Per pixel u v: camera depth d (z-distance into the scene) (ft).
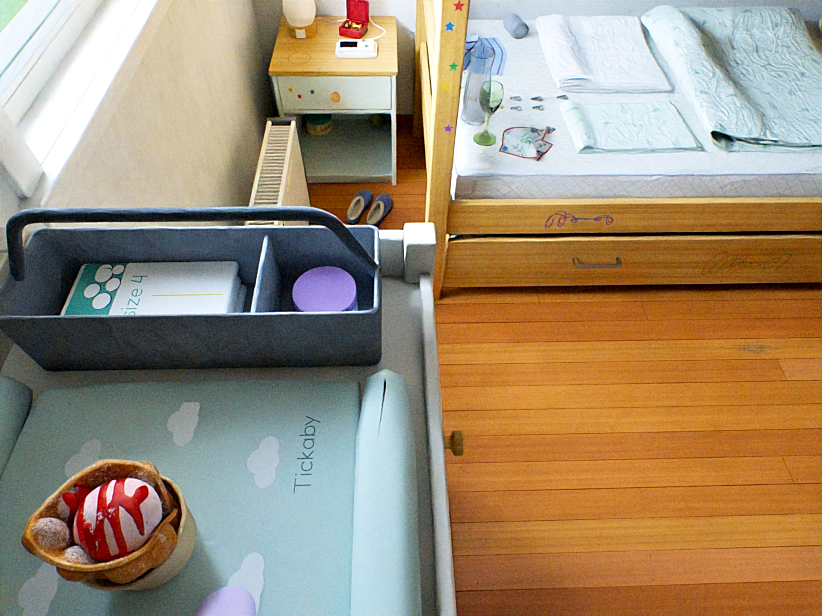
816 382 5.426
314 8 6.033
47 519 1.282
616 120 5.143
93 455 1.749
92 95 2.863
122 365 2.002
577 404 5.235
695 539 4.498
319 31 6.297
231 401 1.875
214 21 5.047
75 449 1.764
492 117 5.215
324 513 1.652
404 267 2.267
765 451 4.975
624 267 5.649
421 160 7.457
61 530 1.286
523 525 4.543
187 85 4.352
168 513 1.488
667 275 5.780
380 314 1.981
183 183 4.240
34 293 1.977
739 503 4.684
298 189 5.760
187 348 1.919
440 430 1.844
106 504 1.306
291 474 1.725
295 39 6.175
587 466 4.862
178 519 1.472
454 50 3.651
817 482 4.807
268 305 2.007
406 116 7.733
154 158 3.727
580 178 4.803
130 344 1.887
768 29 6.038
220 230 2.015
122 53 3.126
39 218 1.649
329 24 6.403
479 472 4.812
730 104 5.016
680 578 4.316
